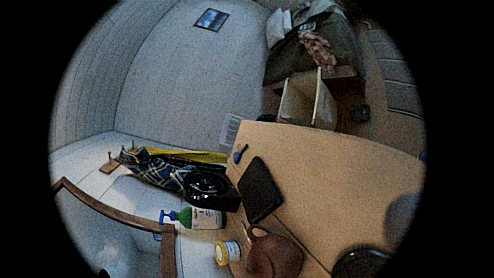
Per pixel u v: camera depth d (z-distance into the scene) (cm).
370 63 35.6
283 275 6.1
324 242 7.5
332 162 10.2
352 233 5.2
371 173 5.6
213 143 144.4
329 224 8.1
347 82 56.2
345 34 27.8
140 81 88.2
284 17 72.5
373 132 48.3
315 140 13.0
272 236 11.1
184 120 123.9
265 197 17.0
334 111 69.4
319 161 11.9
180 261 19.6
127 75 76.7
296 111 91.1
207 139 140.3
